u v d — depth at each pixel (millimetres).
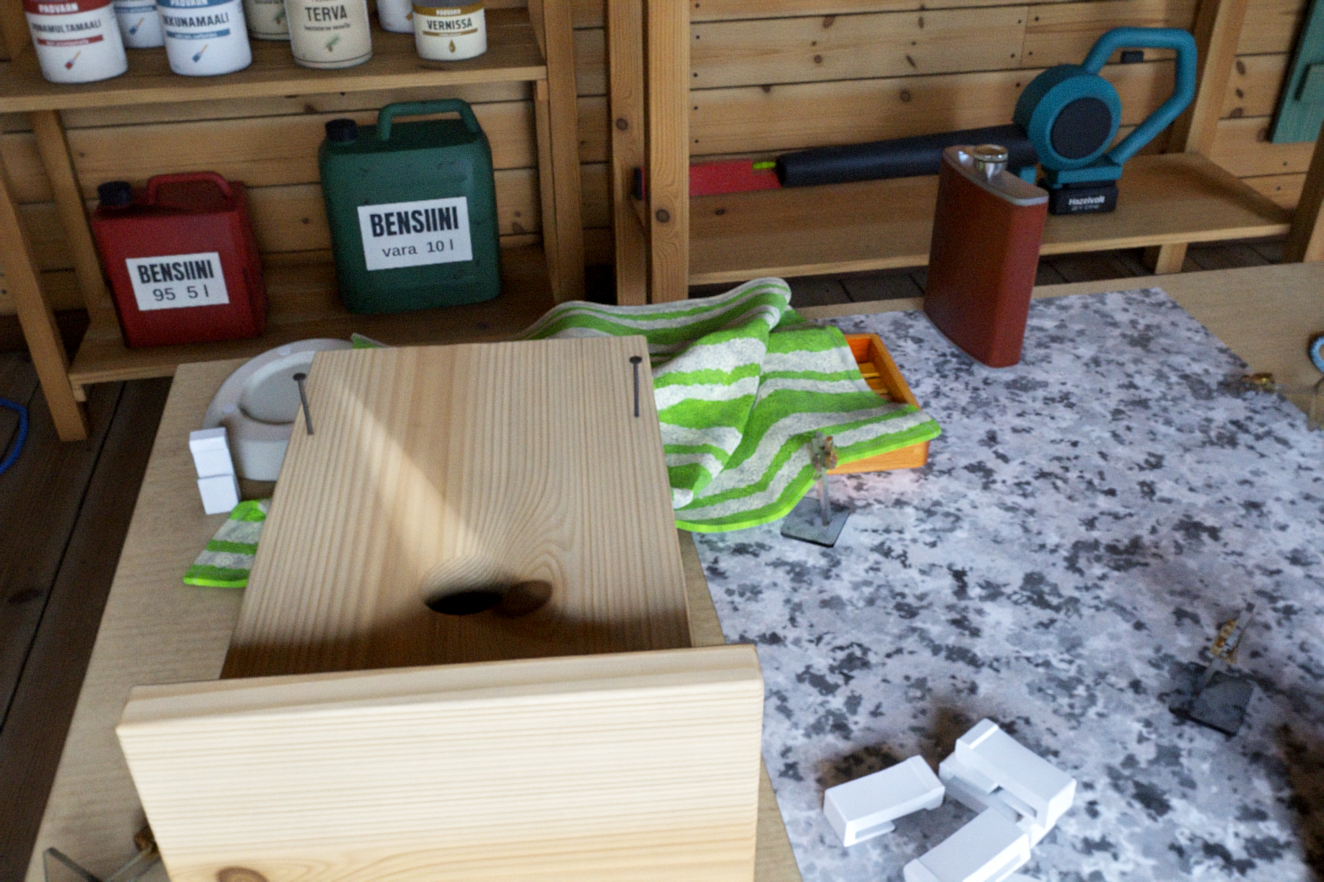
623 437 491
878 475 705
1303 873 480
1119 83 2276
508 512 450
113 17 1684
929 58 2184
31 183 2023
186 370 809
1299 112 2352
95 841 496
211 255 1865
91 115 1982
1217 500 683
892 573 632
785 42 2121
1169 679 568
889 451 699
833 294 2338
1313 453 721
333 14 1688
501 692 344
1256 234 1992
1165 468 709
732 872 393
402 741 346
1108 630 596
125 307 1887
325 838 366
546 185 2155
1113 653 583
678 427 723
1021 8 2164
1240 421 750
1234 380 791
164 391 2055
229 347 1933
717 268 1865
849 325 854
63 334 2163
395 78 1712
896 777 501
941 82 2212
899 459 703
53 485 1832
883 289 2356
